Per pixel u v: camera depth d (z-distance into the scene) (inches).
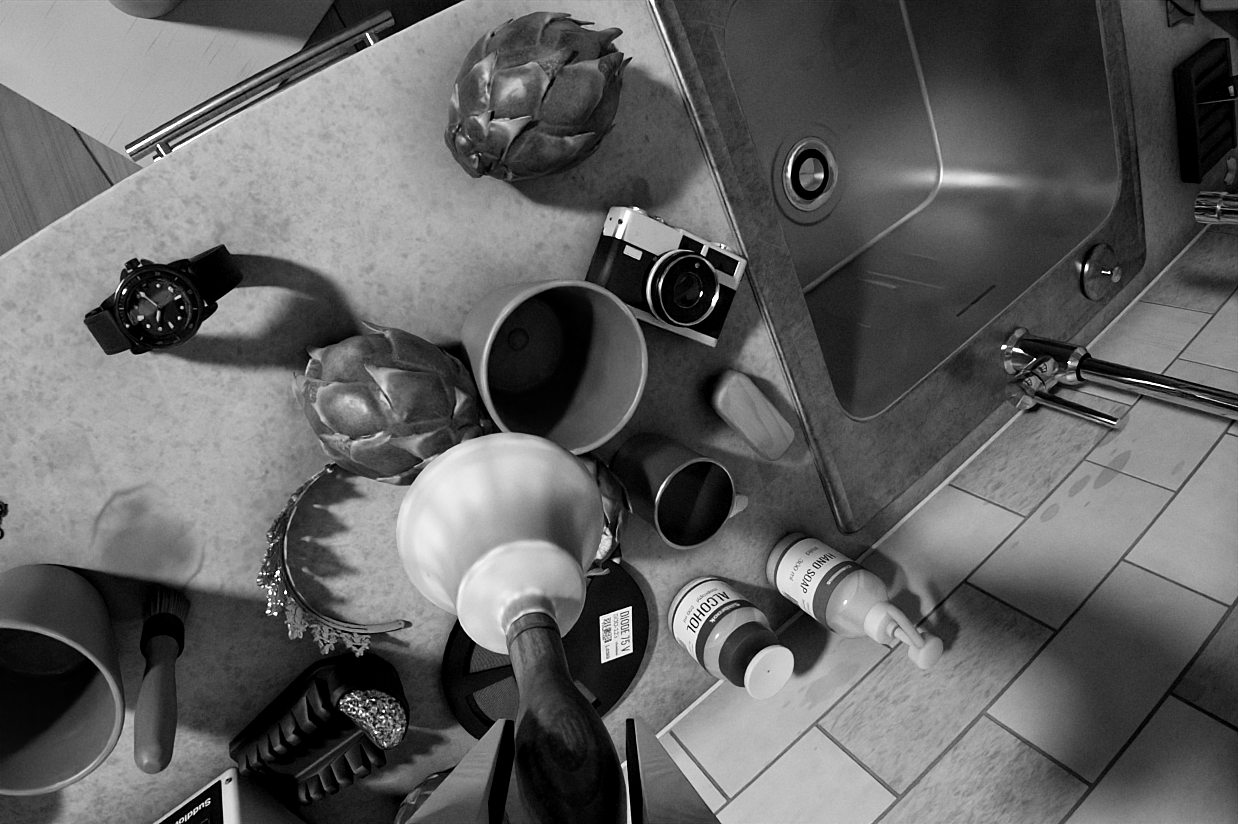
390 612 20.25
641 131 19.92
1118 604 23.17
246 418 17.05
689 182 21.08
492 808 5.62
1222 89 32.12
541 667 7.90
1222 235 36.26
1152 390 25.49
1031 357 29.41
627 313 17.01
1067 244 31.79
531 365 19.95
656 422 22.87
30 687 15.43
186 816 17.62
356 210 16.99
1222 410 23.35
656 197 20.70
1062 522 26.83
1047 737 20.83
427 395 15.27
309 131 16.02
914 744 22.53
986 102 35.02
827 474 27.11
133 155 17.20
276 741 18.16
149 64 40.59
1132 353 32.36
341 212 16.84
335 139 16.33
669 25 19.28
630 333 17.54
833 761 23.24
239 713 18.87
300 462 17.95
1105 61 29.17
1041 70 31.74
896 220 38.98
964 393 29.93
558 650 8.28
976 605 25.65
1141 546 24.47
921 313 31.95
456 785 5.53
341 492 18.66
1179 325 32.40
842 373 30.72
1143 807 18.02
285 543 18.31
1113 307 34.34
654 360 22.19
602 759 6.55
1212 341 30.63
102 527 16.06
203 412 16.54
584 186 19.57
